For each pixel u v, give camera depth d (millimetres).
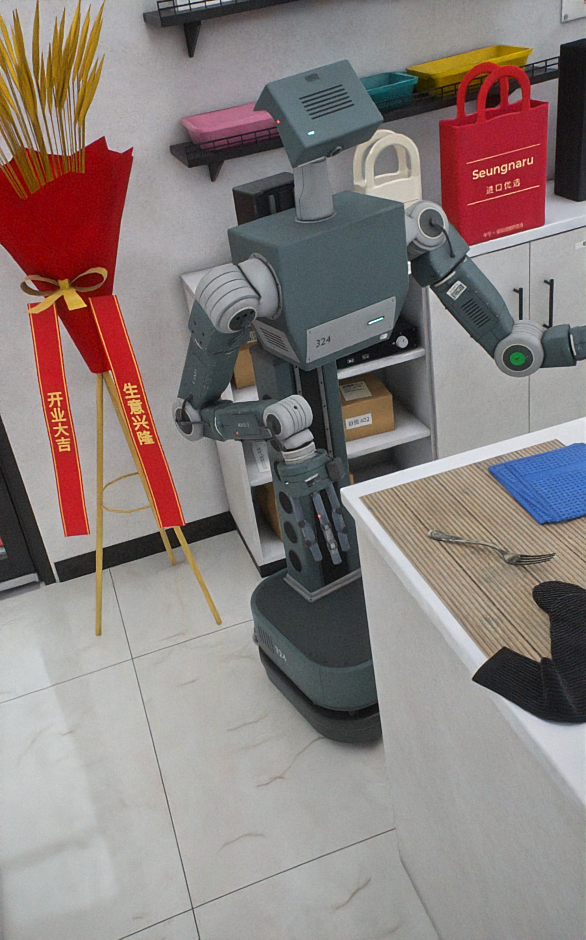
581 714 1034
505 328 1901
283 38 2463
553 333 1893
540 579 1245
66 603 2884
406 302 2641
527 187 2448
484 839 1348
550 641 1142
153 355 2735
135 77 2398
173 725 2364
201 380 1836
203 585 2615
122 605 2829
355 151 2401
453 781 1414
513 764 1147
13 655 2707
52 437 2348
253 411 1750
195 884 1973
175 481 2947
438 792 1513
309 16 2460
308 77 1625
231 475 2788
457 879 1553
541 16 2646
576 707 1040
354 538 2302
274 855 2000
